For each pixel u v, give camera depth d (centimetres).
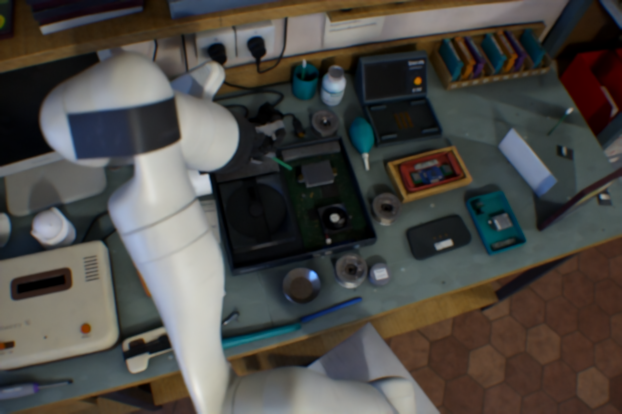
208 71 51.8
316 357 165.4
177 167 38.2
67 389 86.7
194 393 42.4
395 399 78.4
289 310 97.4
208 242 39.8
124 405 152.4
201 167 51.0
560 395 183.6
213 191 106.7
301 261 102.0
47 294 87.0
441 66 124.2
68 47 59.8
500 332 192.5
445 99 123.9
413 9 97.4
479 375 184.5
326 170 107.0
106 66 34.3
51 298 86.8
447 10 118.6
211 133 47.6
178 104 43.3
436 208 110.3
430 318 174.8
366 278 101.8
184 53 97.2
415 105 119.7
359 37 118.5
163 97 36.4
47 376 87.2
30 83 77.9
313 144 110.8
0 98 78.0
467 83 125.0
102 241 98.1
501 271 105.3
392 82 116.5
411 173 111.1
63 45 59.6
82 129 34.9
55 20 59.2
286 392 42.1
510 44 125.7
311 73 117.5
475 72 123.3
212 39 100.0
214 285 40.3
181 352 41.1
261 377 45.0
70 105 34.7
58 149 36.4
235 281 98.8
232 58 107.0
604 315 199.6
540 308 198.4
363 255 103.8
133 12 62.9
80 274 89.3
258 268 98.1
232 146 52.0
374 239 101.4
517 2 123.0
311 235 103.4
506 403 180.7
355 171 112.2
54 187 101.7
